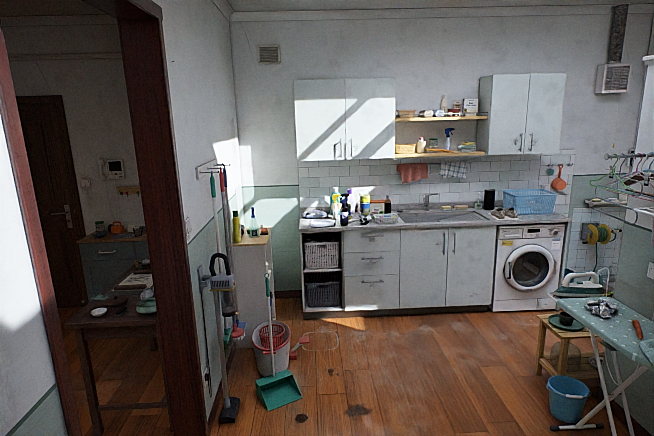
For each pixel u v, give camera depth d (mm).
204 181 2670
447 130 3971
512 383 2918
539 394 2797
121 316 2398
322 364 3205
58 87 3827
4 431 895
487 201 4073
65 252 4210
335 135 3738
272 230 4235
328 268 3802
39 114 3875
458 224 3672
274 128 3997
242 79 3879
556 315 2890
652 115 2231
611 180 4264
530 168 4185
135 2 1646
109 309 2492
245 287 3338
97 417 2513
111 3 1644
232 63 3842
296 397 2830
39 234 1013
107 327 2387
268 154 4053
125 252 3864
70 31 3720
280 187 4134
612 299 2344
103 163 3966
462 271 3802
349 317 3941
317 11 3725
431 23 3833
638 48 3965
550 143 3839
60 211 4098
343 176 4126
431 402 2749
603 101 4070
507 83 3695
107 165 4000
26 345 973
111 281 3929
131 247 3855
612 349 1962
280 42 3817
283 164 4082
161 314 2246
